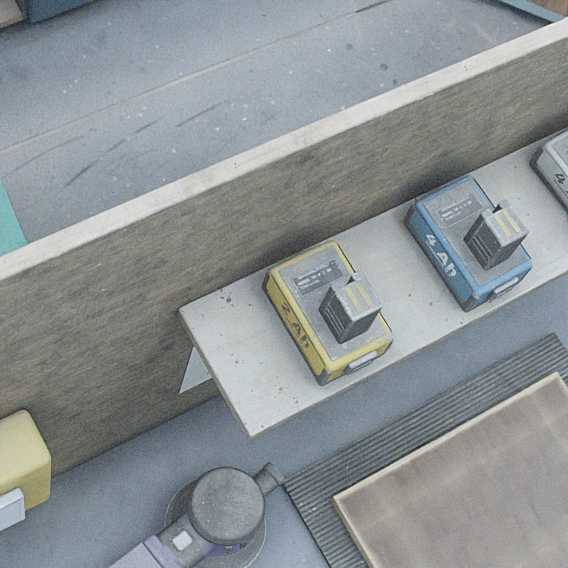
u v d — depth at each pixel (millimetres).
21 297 954
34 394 1170
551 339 1667
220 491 1385
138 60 2816
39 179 2644
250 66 2865
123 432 1463
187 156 2734
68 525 1455
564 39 1105
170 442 1521
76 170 2670
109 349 1174
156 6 2888
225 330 1174
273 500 1514
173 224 993
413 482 1525
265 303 1193
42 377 1140
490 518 1524
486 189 1295
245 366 1162
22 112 2705
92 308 1057
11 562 1424
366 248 1239
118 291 1055
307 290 1155
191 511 1379
